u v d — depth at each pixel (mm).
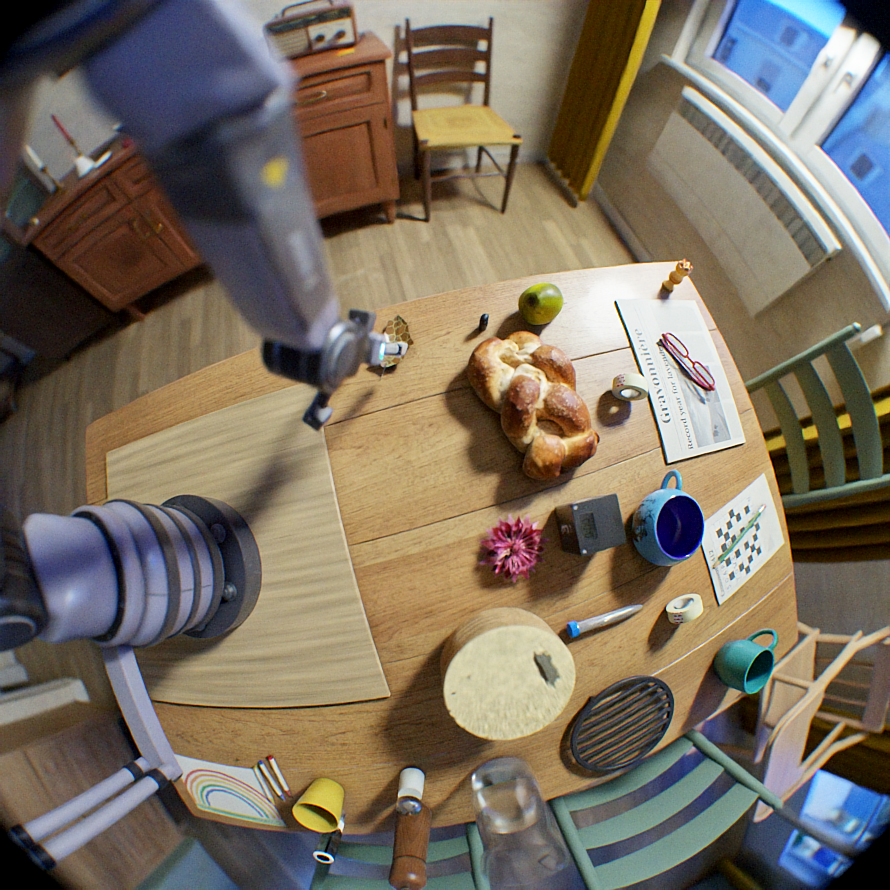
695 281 1167
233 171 85
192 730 356
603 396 496
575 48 891
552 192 1576
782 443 797
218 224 107
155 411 484
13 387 1187
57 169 562
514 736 299
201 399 489
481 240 1469
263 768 344
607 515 389
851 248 409
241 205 100
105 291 1032
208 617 327
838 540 577
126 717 192
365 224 1492
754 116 521
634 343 512
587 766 346
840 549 583
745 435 485
